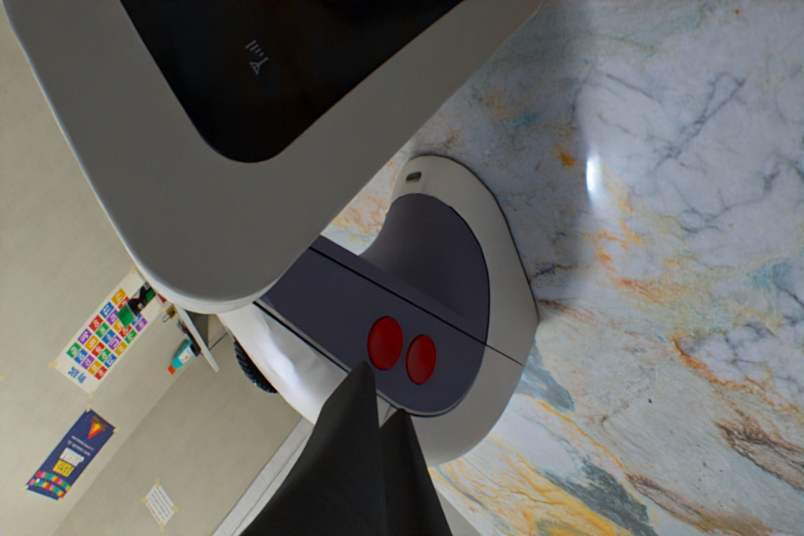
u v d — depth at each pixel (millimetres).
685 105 88
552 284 155
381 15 67
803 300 85
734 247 96
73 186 991
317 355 107
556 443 215
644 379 145
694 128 89
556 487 243
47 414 1243
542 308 166
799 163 72
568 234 137
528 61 113
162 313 1634
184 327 1563
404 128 66
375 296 118
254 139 54
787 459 110
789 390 99
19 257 908
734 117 80
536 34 106
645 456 168
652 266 119
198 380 1984
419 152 166
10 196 811
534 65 112
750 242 91
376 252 150
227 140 53
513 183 142
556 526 276
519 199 144
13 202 826
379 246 154
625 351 145
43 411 1218
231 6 55
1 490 1146
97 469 1677
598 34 95
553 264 149
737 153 83
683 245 108
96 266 1203
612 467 190
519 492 286
